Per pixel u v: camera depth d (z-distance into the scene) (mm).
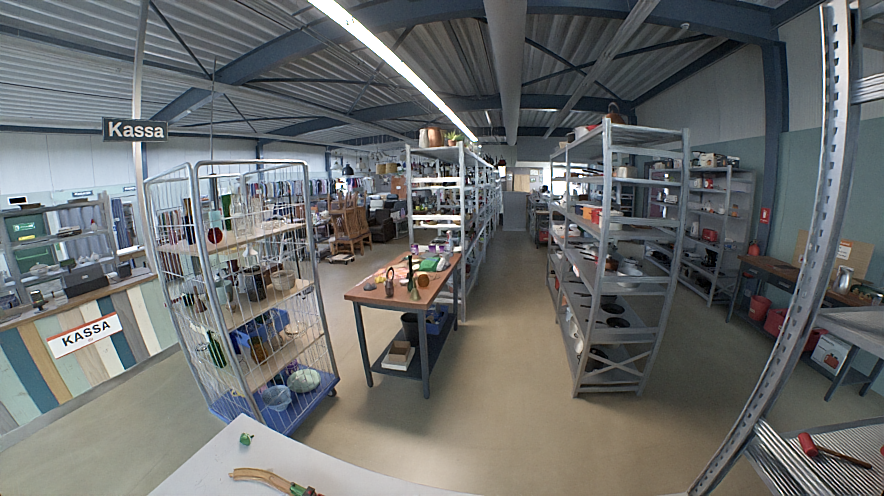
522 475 1199
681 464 971
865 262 860
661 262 4423
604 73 4683
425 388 1882
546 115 9665
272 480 559
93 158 3654
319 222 5323
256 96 4087
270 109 6677
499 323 3044
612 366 1675
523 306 3432
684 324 2455
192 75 3157
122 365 1458
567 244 2727
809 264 268
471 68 5498
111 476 710
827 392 867
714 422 1150
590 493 992
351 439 1487
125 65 1763
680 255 1381
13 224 2160
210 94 3721
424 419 1703
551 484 1106
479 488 1145
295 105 5177
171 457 987
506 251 6154
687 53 2935
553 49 4210
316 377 1792
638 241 6494
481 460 1339
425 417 1723
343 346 2611
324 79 4901
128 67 1792
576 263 2235
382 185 19398
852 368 857
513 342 2642
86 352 1165
